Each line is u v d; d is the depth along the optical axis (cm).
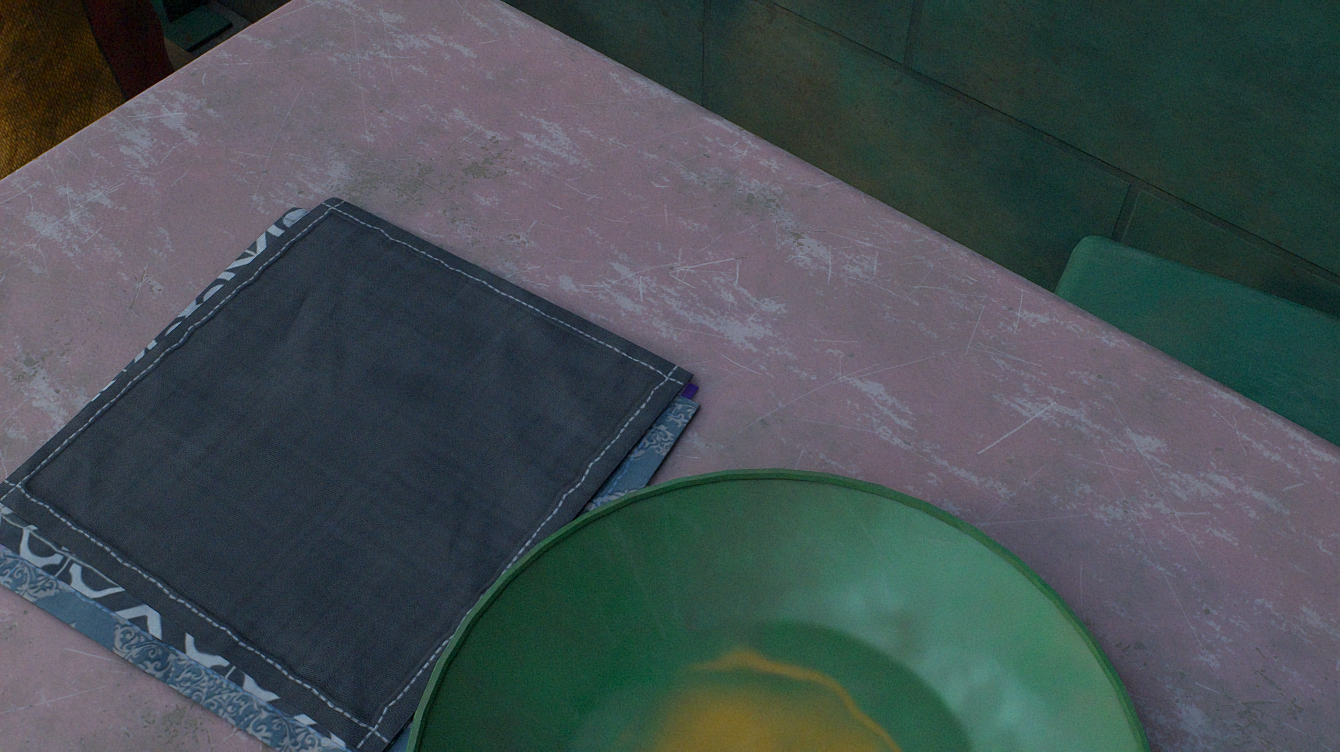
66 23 104.2
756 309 46.2
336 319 45.3
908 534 38.1
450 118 52.5
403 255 47.3
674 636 38.0
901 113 107.5
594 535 37.8
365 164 50.8
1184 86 88.8
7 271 47.4
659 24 120.2
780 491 38.7
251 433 42.3
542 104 53.0
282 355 44.3
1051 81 95.8
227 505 40.6
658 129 52.0
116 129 52.1
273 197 49.7
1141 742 33.5
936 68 102.1
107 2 107.3
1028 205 104.8
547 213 49.1
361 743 35.9
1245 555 40.0
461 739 34.4
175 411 42.9
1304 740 36.3
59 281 47.1
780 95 115.6
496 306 45.7
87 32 106.9
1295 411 77.2
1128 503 41.2
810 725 36.2
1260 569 39.7
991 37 96.8
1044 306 46.3
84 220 49.0
